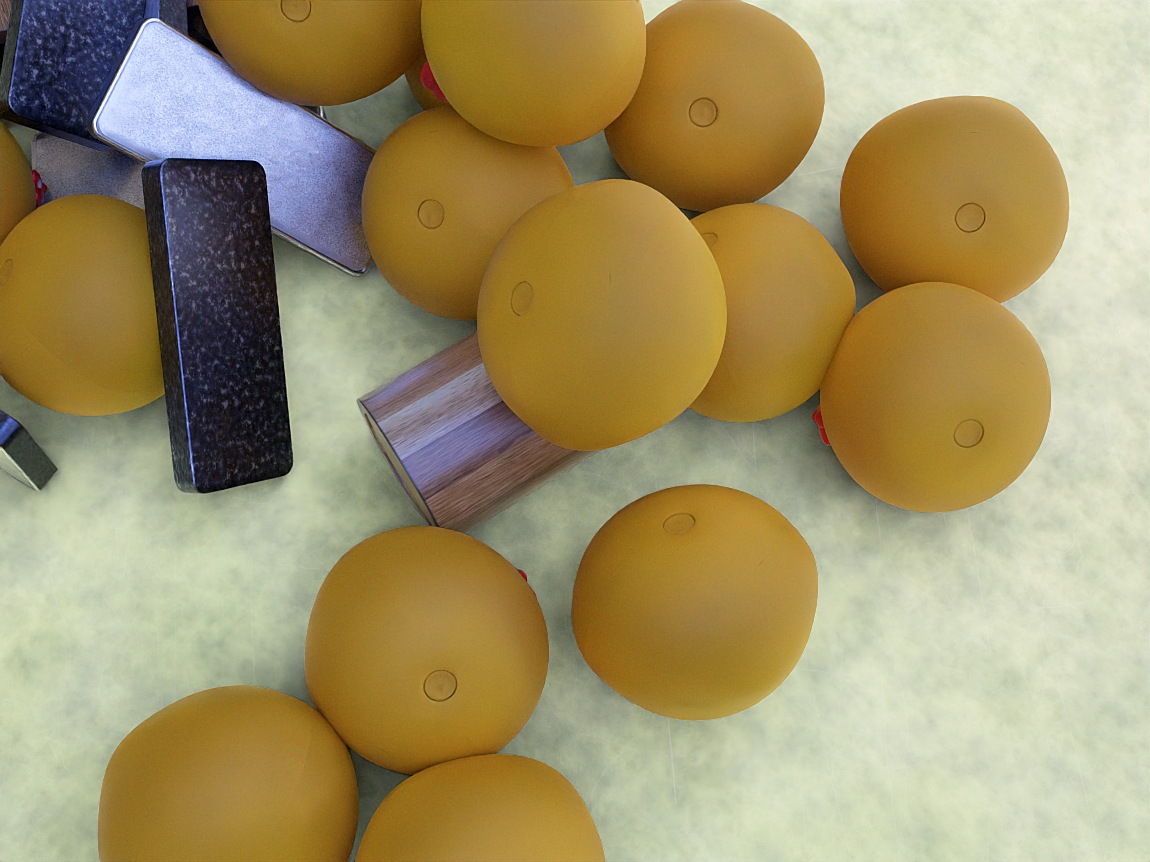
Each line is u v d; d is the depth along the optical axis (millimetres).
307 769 463
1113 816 531
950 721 544
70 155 605
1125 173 632
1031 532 571
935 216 536
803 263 518
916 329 508
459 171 530
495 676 475
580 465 581
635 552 486
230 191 543
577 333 440
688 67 550
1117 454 583
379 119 642
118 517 573
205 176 533
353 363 598
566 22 476
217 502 576
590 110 499
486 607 476
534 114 494
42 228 526
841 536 571
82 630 557
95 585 563
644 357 441
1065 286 611
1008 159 532
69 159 604
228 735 458
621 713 545
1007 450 514
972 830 529
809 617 493
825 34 658
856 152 563
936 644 555
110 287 517
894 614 559
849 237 571
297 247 618
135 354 525
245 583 563
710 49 549
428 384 522
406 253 544
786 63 553
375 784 535
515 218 532
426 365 533
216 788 448
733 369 516
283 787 455
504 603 481
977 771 537
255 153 565
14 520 573
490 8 477
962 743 541
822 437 555
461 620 470
